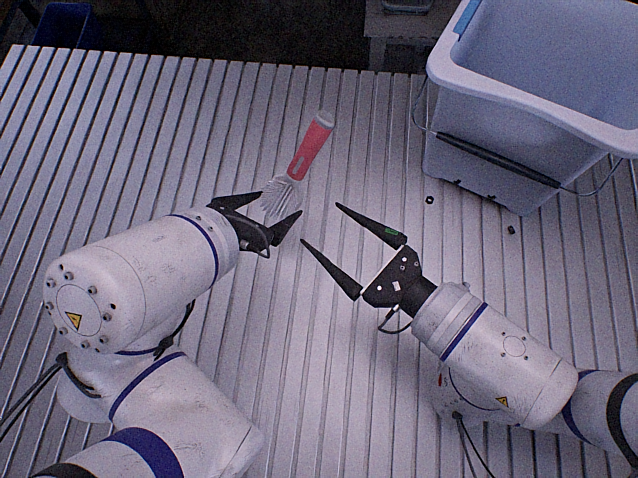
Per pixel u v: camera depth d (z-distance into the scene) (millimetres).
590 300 833
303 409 767
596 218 894
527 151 703
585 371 573
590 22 707
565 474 722
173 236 432
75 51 1086
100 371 440
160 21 2050
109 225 909
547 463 729
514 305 829
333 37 2205
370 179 937
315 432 752
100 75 1056
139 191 940
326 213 921
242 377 788
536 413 498
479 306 552
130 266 373
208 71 1057
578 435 553
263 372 791
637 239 875
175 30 2197
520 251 883
